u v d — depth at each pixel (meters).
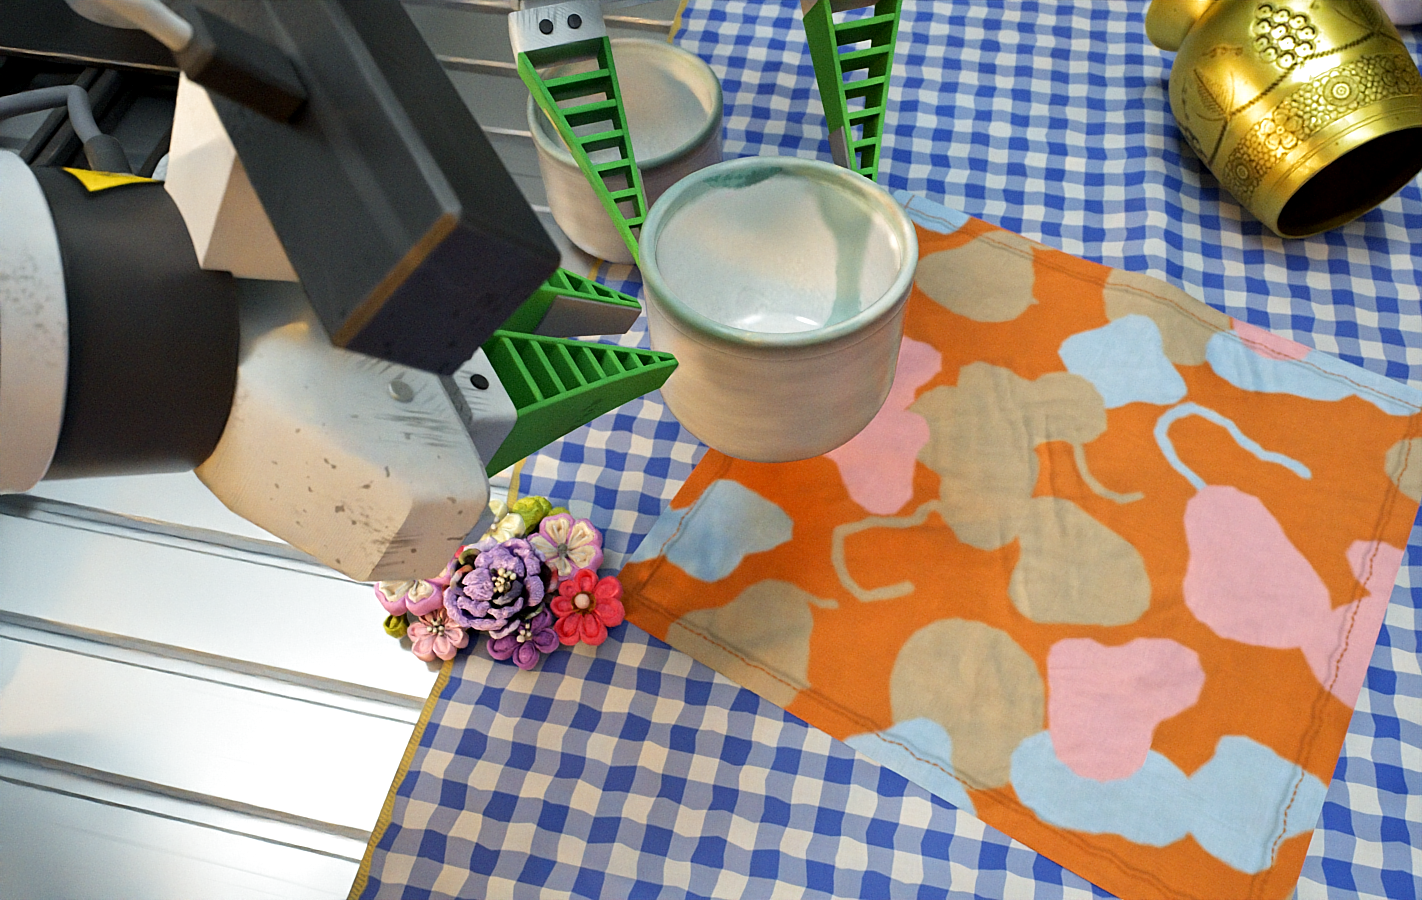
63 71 0.613
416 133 0.161
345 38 0.169
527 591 0.406
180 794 0.400
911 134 0.563
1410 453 0.452
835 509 0.447
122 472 0.214
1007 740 0.395
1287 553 0.430
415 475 0.216
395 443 0.217
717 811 0.386
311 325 0.225
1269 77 0.467
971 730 0.397
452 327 0.173
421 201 0.157
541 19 0.340
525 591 0.408
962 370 0.482
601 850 0.381
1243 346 0.484
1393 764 0.387
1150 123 0.555
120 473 0.214
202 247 0.202
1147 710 0.398
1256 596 0.421
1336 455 0.453
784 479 0.456
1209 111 0.491
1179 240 0.515
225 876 0.381
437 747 0.402
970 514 0.444
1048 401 0.472
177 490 0.465
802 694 0.407
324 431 0.211
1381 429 0.459
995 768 0.390
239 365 0.210
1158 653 0.410
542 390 0.274
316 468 0.214
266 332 0.217
